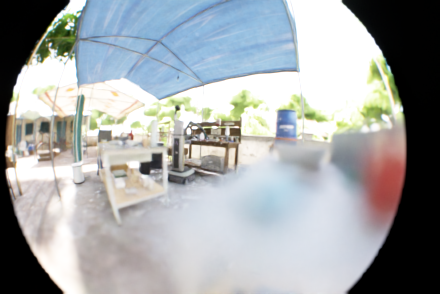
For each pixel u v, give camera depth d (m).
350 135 0.275
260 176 0.301
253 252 0.074
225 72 2.594
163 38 1.735
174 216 0.128
